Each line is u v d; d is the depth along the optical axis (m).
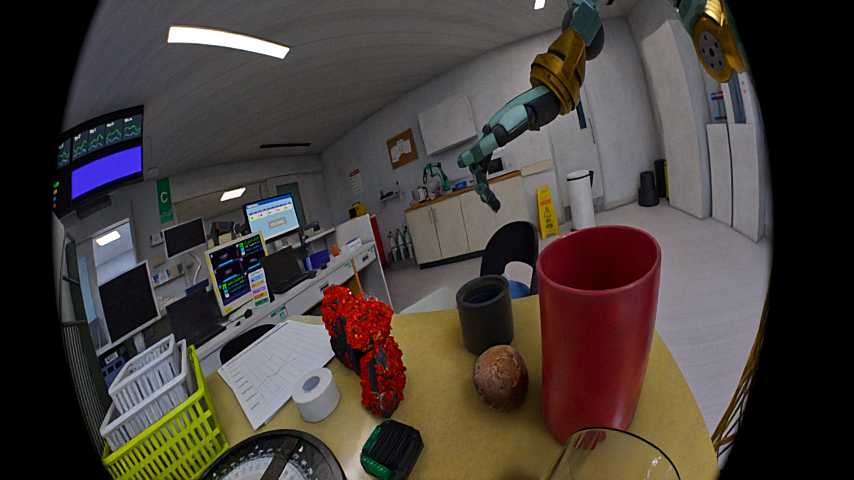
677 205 1.403
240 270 1.386
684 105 0.896
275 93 2.139
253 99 1.979
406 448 0.128
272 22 1.239
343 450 0.147
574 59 0.137
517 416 0.129
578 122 2.659
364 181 4.565
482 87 3.219
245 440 0.145
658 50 1.060
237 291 1.319
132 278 0.516
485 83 3.183
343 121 3.907
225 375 0.283
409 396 0.191
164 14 0.416
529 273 2.232
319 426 0.176
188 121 1.444
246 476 0.107
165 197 1.781
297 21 1.387
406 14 1.865
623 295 0.060
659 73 1.204
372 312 0.189
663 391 0.061
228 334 0.891
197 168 2.323
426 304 1.443
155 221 1.603
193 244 1.386
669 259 1.020
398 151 4.071
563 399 0.089
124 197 1.062
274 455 0.135
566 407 0.087
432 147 3.491
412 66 2.951
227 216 5.337
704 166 0.780
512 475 0.092
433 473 0.114
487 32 2.495
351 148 4.551
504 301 0.198
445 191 3.419
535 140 3.034
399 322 0.337
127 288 0.466
